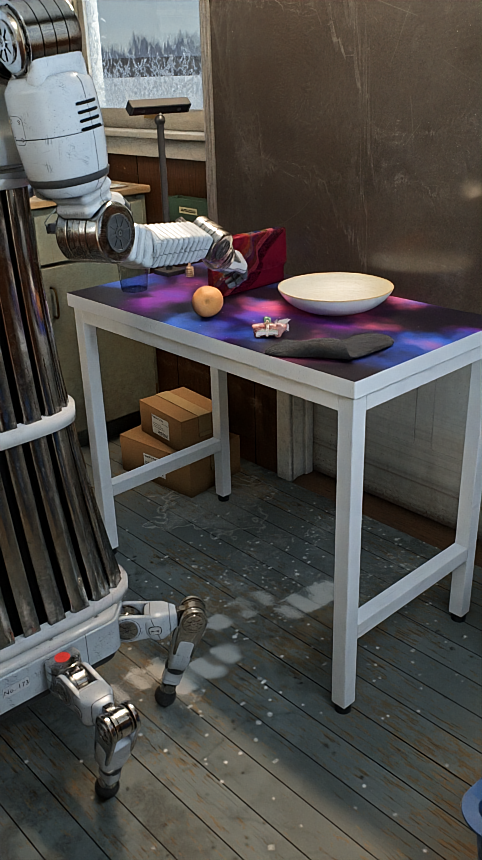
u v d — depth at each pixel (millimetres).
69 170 1110
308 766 1575
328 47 1796
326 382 1422
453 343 1553
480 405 1728
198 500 2561
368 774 1553
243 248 1894
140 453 2679
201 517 2463
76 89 1076
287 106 1932
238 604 2058
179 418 2538
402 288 1843
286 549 2285
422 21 1613
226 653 1886
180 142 2560
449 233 1711
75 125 1087
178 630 1634
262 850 1409
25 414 1347
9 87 1082
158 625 1616
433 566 1806
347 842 1418
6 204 1232
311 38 1823
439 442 2268
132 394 2920
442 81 1619
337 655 1645
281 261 2000
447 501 2314
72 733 1672
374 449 2464
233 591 2109
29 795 1531
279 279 2021
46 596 1487
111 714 1371
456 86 1600
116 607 1611
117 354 2824
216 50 2049
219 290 1883
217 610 2037
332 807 1486
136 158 2769
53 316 2606
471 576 1924
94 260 1220
